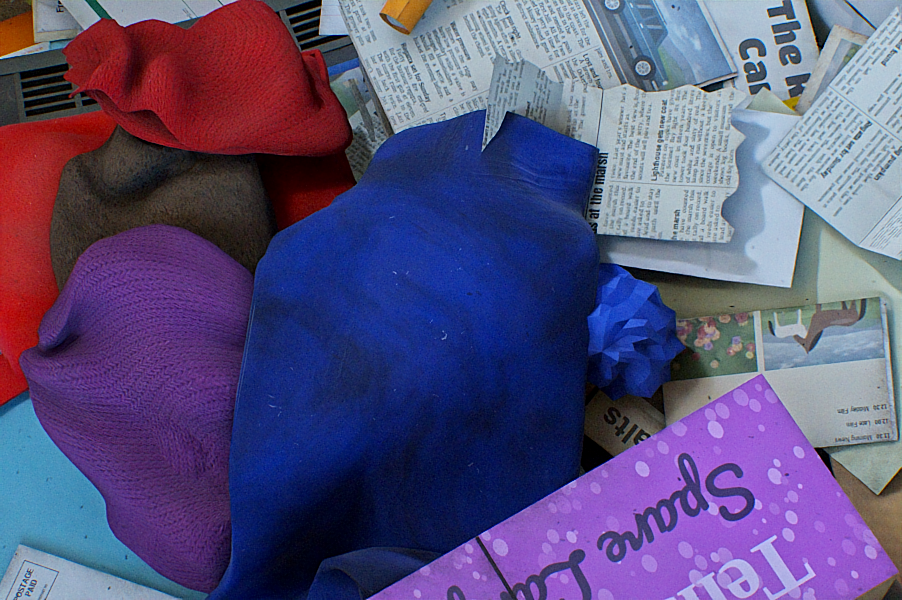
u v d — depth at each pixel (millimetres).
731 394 1077
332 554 1189
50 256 1280
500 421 1159
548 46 1258
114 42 1263
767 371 1192
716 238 1190
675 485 1060
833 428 1175
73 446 1199
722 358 1201
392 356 1147
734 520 1053
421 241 1172
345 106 1420
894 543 1154
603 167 1221
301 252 1186
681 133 1211
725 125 1202
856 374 1175
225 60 1287
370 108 1418
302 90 1280
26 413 1273
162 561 1207
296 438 1145
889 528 1157
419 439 1155
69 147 1305
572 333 1167
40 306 1268
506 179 1181
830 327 1184
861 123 1196
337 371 1156
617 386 1195
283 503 1145
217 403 1162
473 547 1049
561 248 1165
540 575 1044
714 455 1066
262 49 1288
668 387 1209
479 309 1153
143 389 1194
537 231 1165
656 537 1051
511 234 1163
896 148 1189
